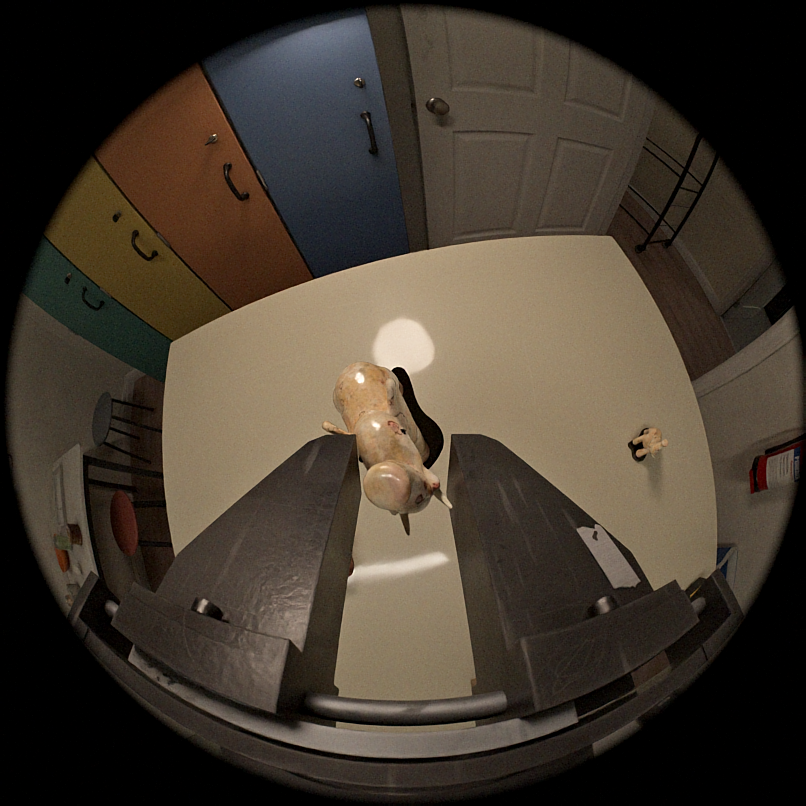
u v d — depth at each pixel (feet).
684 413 1.295
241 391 1.647
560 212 3.503
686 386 1.338
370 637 1.187
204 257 1.938
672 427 1.289
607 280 1.609
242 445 1.549
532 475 0.244
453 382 1.519
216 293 2.408
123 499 2.662
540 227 3.874
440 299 1.667
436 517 1.344
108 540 3.056
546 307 1.588
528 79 1.329
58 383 2.485
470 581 0.197
